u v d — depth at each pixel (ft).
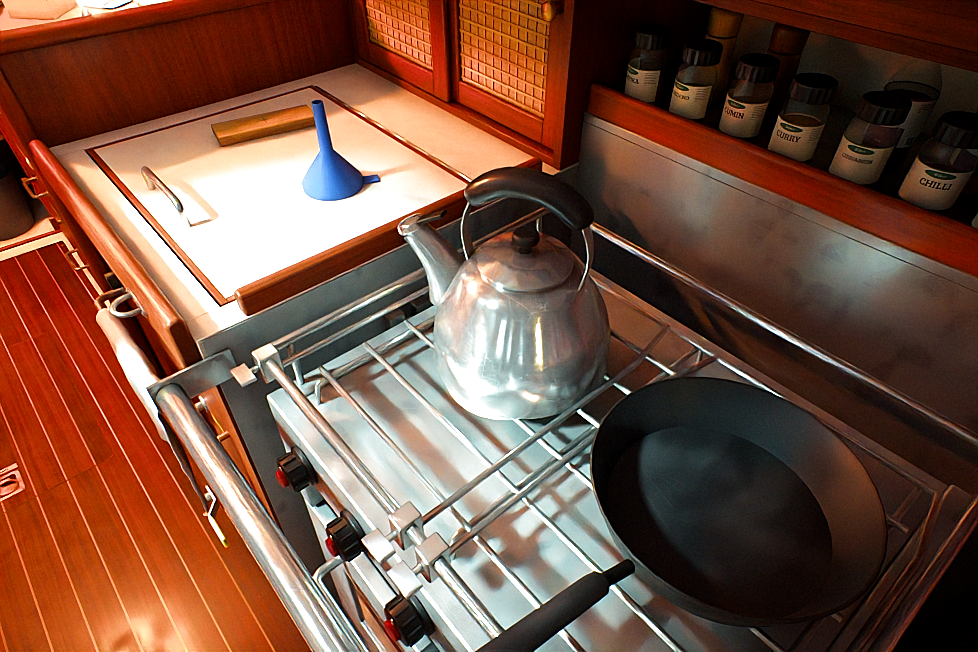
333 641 1.391
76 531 4.726
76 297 6.690
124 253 2.137
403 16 3.125
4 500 4.926
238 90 3.289
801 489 1.639
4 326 6.366
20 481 5.045
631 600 1.443
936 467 2.151
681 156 2.354
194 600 4.340
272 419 2.343
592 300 1.776
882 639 1.284
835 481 1.575
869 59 2.475
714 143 2.237
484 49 2.834
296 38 3.349
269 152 2.852
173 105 3.123
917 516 1.727
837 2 1.853
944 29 1.697
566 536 1.557
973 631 1.811
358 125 3.052
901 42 1.779
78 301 6.643
